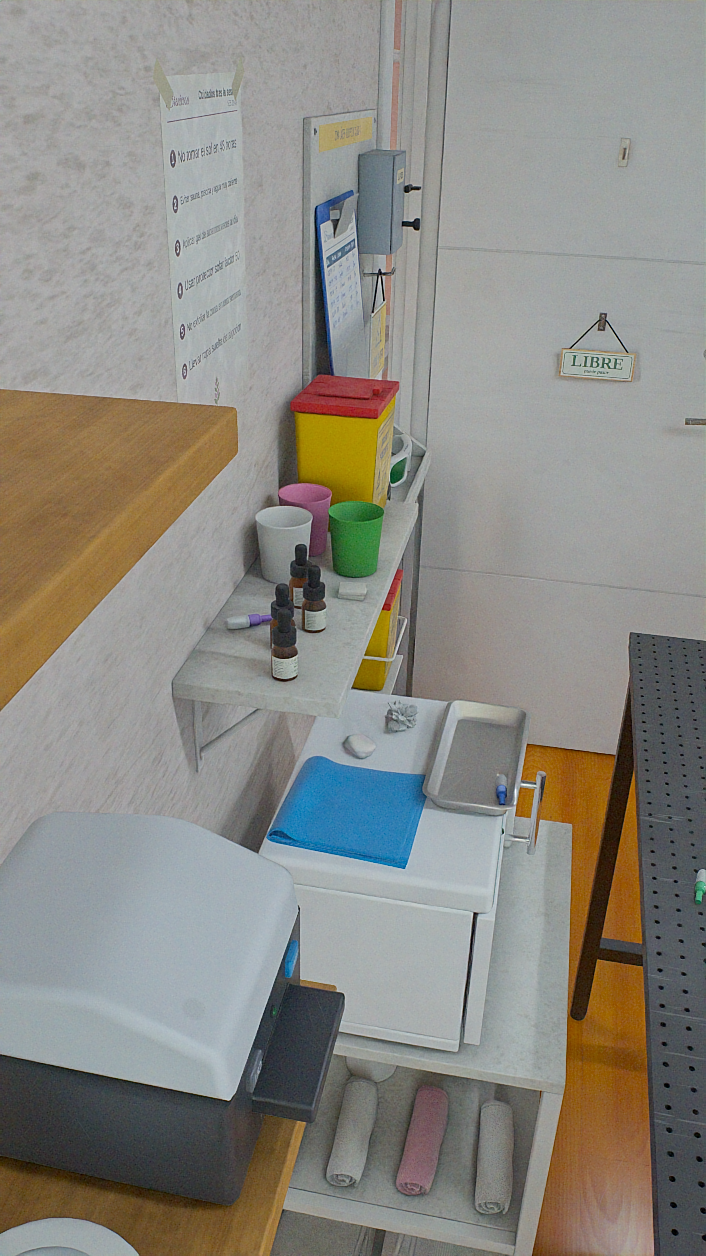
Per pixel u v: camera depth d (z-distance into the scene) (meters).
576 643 2.911
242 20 0.934
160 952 0.462
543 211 2.411
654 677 1.670
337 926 1.096
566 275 2.467
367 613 1.082
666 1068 1.007
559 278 2.473
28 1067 0.457
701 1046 1.031
